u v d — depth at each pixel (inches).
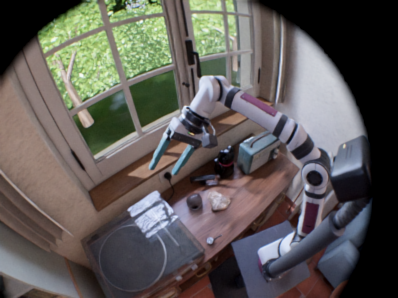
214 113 41.19
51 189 24.14
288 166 39.45
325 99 29.88
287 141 11.63
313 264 47.96
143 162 36.04
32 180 21.00
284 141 11.81
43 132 20.46
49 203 25.24
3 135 14.34
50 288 21.31
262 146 35.21
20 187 20.02
